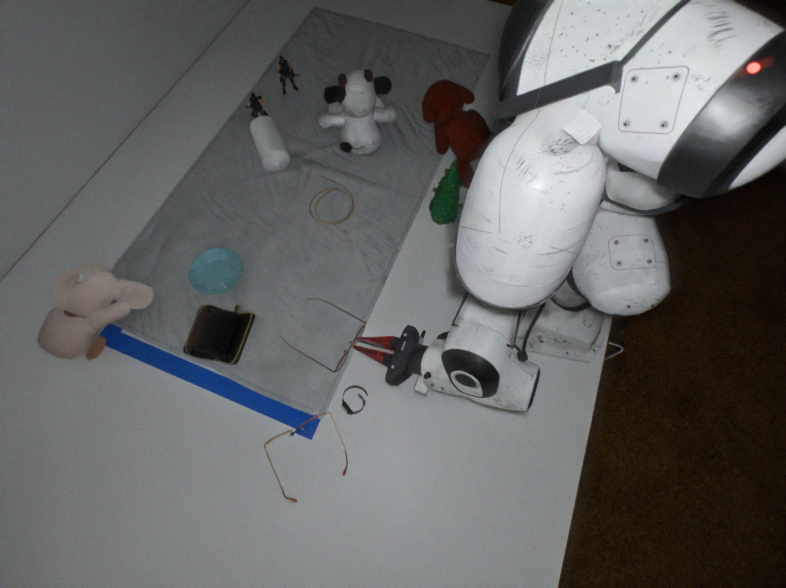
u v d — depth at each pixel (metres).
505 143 0.297
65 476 0.754
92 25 0.905
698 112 0.238
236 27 1.272
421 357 0.700
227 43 1.242
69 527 0.721
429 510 0.734
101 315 0.803
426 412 0.803
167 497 0.740
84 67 0.921
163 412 0.801
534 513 0.733
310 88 1.164
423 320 0.881
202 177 1.034
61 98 0.899
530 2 0.295
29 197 0.910
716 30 0.233
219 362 0.841
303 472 0.758
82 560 0.701
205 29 1.203
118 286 0.831
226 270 0.922
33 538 0.714
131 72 1.032
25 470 0.758
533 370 0.603
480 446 0.778
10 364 0.838
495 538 0.717
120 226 0.974
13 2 0.760
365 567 0.698
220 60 1.211
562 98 0.279
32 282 0.914
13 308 0.888
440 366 0.661
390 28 1.272
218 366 0.837
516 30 0.305
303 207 0.998
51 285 0.911
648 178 0.403
